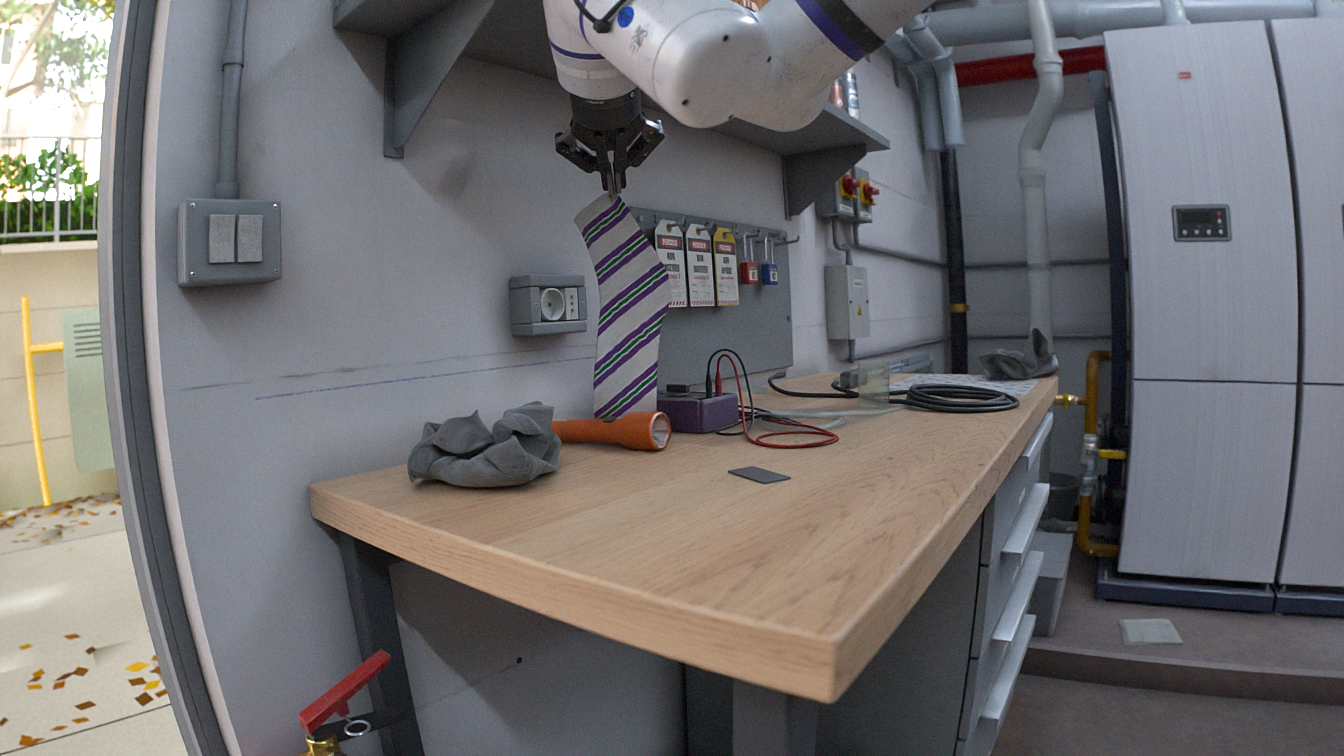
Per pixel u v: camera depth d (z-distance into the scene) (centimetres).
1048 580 164.1
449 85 80.6
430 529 51.7
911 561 39.4
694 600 36.2
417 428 79.6
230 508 60.9
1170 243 159.0
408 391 78.5
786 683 32.2
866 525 46.7
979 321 278.8
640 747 114.9
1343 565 127.1
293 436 66.8
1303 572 136.1
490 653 88.3
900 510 49.4
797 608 34.0
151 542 61.5
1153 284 164.1
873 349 199.4
